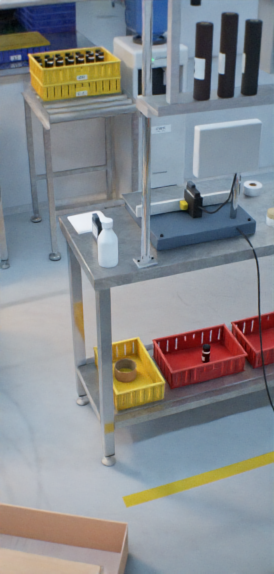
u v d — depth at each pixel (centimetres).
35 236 376.1
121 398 233.9
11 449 247.7
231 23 159.2
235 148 201.6
